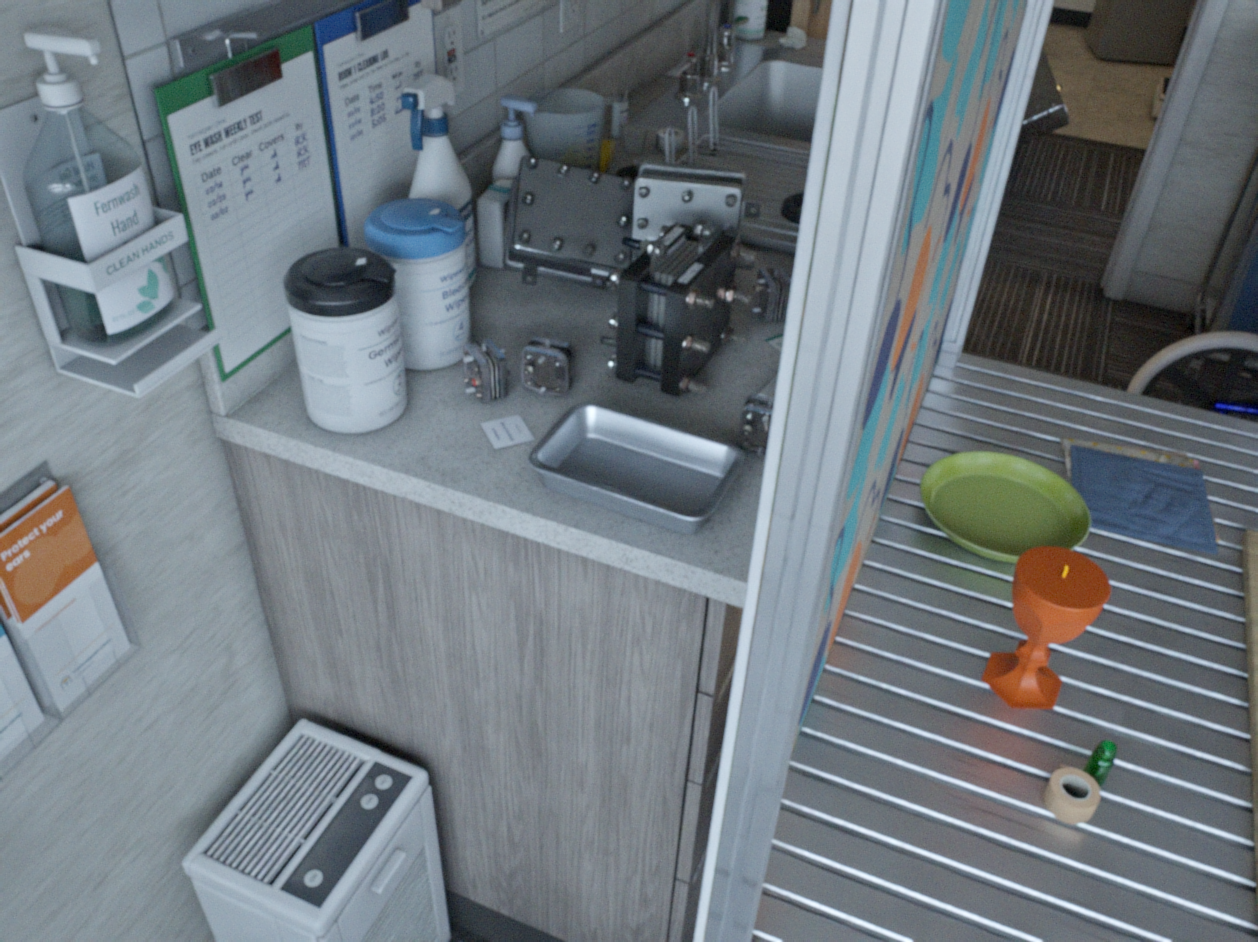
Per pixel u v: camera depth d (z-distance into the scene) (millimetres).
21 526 943
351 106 1221
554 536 1067
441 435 1160
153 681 1213
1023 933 915
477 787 1412
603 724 1221
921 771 1046
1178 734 1089
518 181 1359
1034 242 3660
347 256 1101
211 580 1262
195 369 1138
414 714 1372
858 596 1230
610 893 1429
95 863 1204
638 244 1258
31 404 952
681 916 1394
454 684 1296
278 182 1141
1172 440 1494
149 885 1310
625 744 1226
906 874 955
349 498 1174
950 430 1495
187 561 1212
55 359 955
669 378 1217
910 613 1211
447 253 1183
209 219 1061
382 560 1213
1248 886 962
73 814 1149
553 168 1380
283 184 1149
